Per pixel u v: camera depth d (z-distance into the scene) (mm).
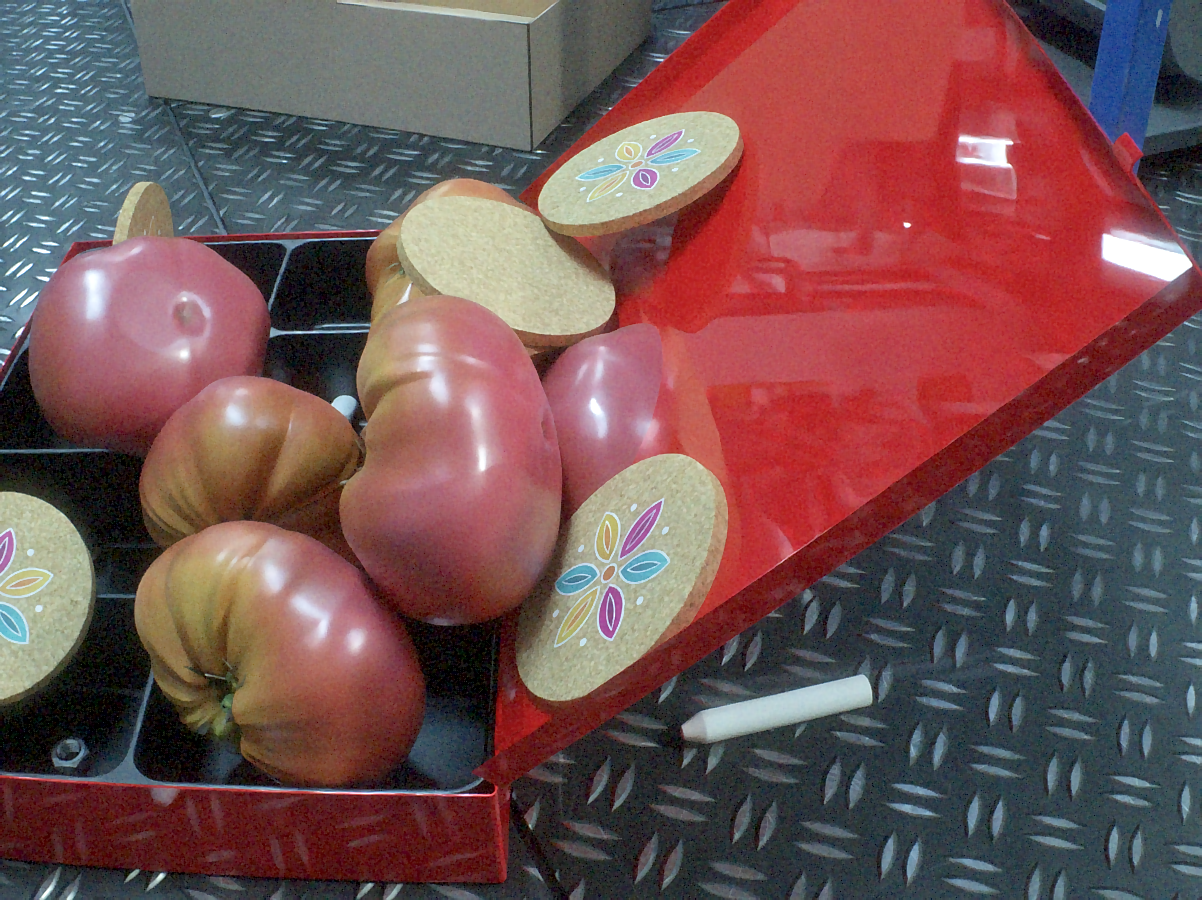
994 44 454
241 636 433
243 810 441
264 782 505
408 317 439
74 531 514
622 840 489
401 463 415
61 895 460
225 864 465
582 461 484
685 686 549
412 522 410
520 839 490
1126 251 342
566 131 954
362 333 653
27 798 440
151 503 504
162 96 1017
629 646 406
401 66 920
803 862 481
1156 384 716
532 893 470
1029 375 346
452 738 525
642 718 536
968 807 498
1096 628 572
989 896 466
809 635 571
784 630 574
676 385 491
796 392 428
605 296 555
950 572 601
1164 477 653
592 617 432
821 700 527
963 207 413
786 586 368
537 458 441
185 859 463
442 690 539
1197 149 953
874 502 348
